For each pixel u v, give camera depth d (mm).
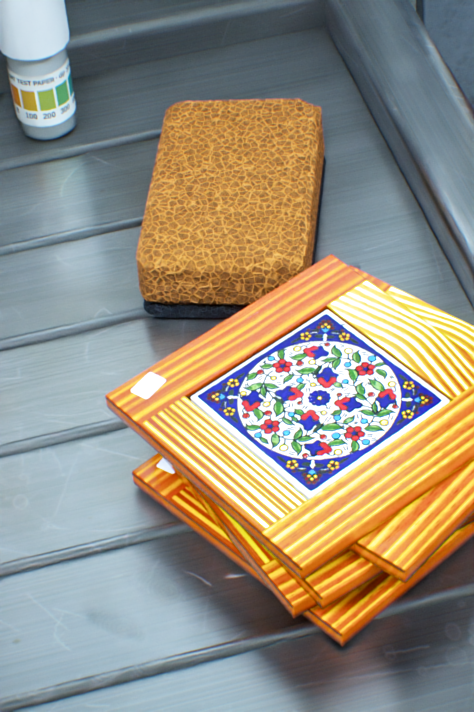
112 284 844
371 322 741
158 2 969
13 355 814
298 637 692
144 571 721
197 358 735
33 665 692
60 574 723
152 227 816
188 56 970
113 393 724
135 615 706
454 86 902
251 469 690
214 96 943
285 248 800
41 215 883
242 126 865
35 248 866
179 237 810
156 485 740
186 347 740
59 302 838
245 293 807
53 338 820
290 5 968
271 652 689
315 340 737
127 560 726
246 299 810
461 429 696
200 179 838
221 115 872
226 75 955
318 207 864
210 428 707
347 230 860
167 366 733
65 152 914
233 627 698
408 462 686
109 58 961
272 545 665
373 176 888
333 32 968
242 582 714
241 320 748
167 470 745
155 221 819
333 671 681
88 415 785
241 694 676
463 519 683
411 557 666
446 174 850
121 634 700
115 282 845
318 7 973
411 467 684
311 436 700
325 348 733
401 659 682
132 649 694
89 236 869
